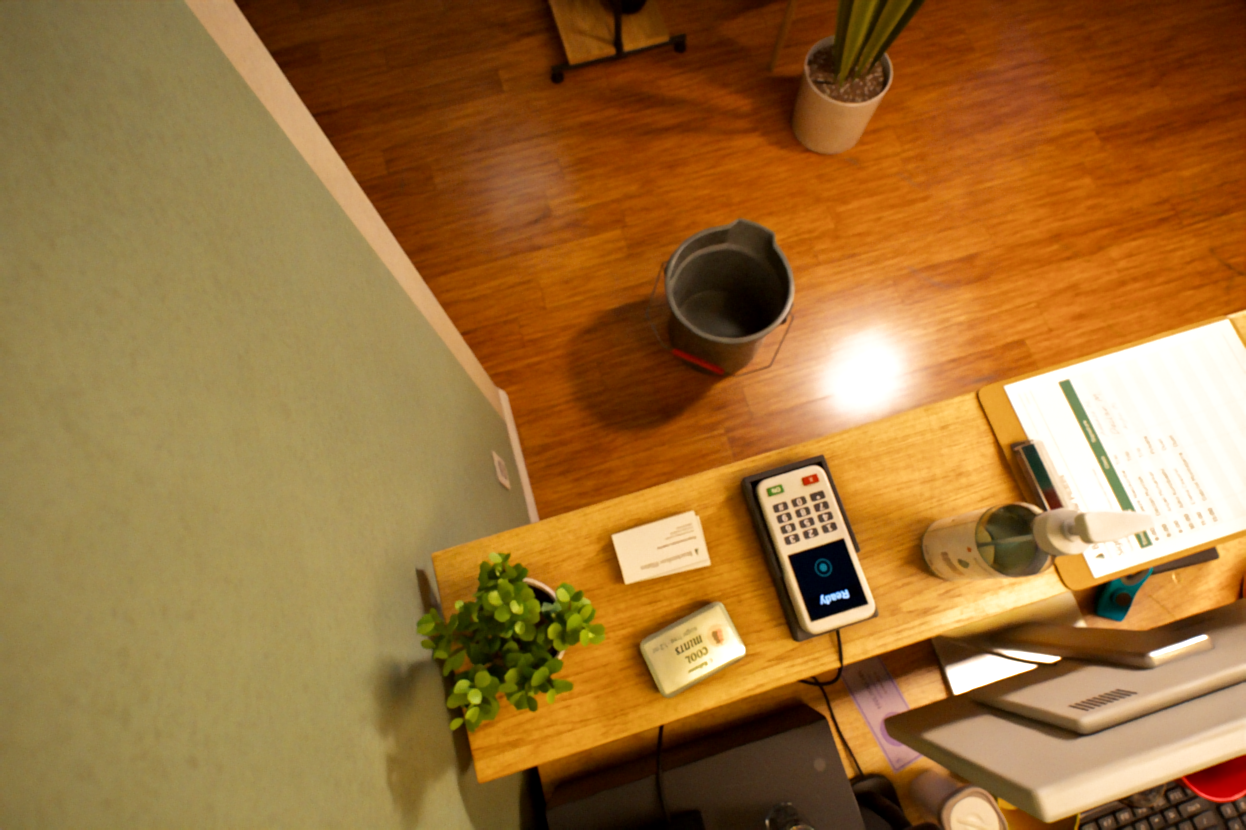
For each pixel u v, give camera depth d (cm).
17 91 29.7
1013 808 83.1
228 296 43.6
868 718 86.5
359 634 48.7
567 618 49.4
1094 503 65.7
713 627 61.2
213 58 52.2
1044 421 68.0
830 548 61.5
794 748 75.6
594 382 180.0
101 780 23.9
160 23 45.0
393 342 82.0
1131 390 68.9
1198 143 199.7
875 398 178.2
